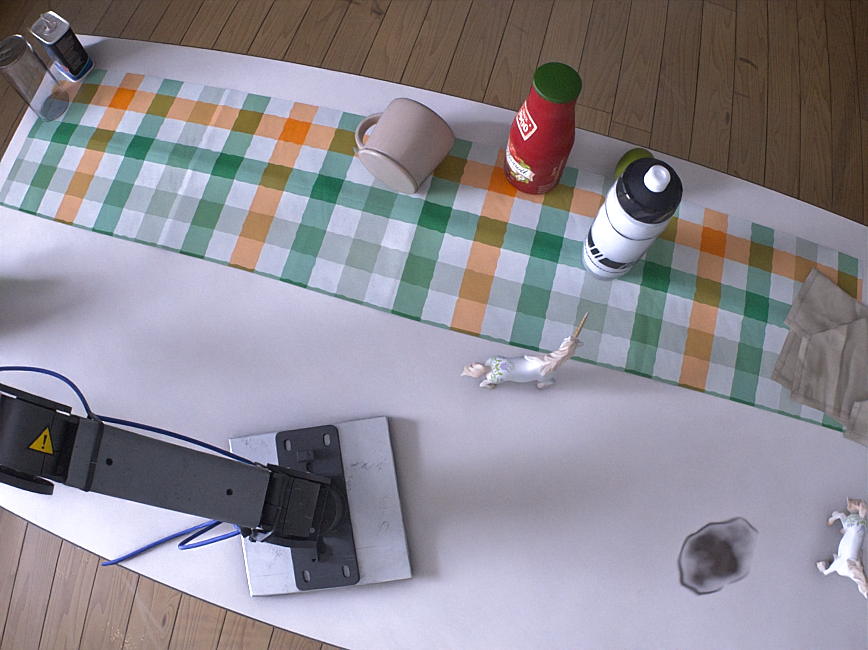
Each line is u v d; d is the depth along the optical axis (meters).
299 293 0.843
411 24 1.836
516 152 0.801
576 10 1.860
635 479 0.785
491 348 0.826
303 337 0.828
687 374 0.818
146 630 1.397
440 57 1.804
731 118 1.771
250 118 0.910
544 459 0.791
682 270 0.854
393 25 1.835
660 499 0.778
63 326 0.829
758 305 0.840
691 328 0.834
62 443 0.490
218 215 0.870
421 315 0.836
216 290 0.843
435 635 0.735
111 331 0.828
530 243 0.859
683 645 0.729
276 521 0.607
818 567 0.743
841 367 0.817
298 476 0.636
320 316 0.835
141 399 0.805
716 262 0.859
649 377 0.817
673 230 0.869
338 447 0.768
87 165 0.893
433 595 0.748
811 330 0.830
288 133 0.903
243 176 0.883
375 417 0.789
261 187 0.880
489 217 0.871
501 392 0.812
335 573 0.730
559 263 0.854
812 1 1.919
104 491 0.509
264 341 0.826
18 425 0.455
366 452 0.777
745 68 1.821
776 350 0.827
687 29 1.854
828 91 1.813
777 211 0.882
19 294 0.841
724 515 0.772
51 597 1.406
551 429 0.801
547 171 0.813
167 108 0.917
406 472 0.786
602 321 0.836
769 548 0.760
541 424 0.802
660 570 0.755
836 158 1.746
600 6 1.867
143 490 0.538
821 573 0.748
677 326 0.835
